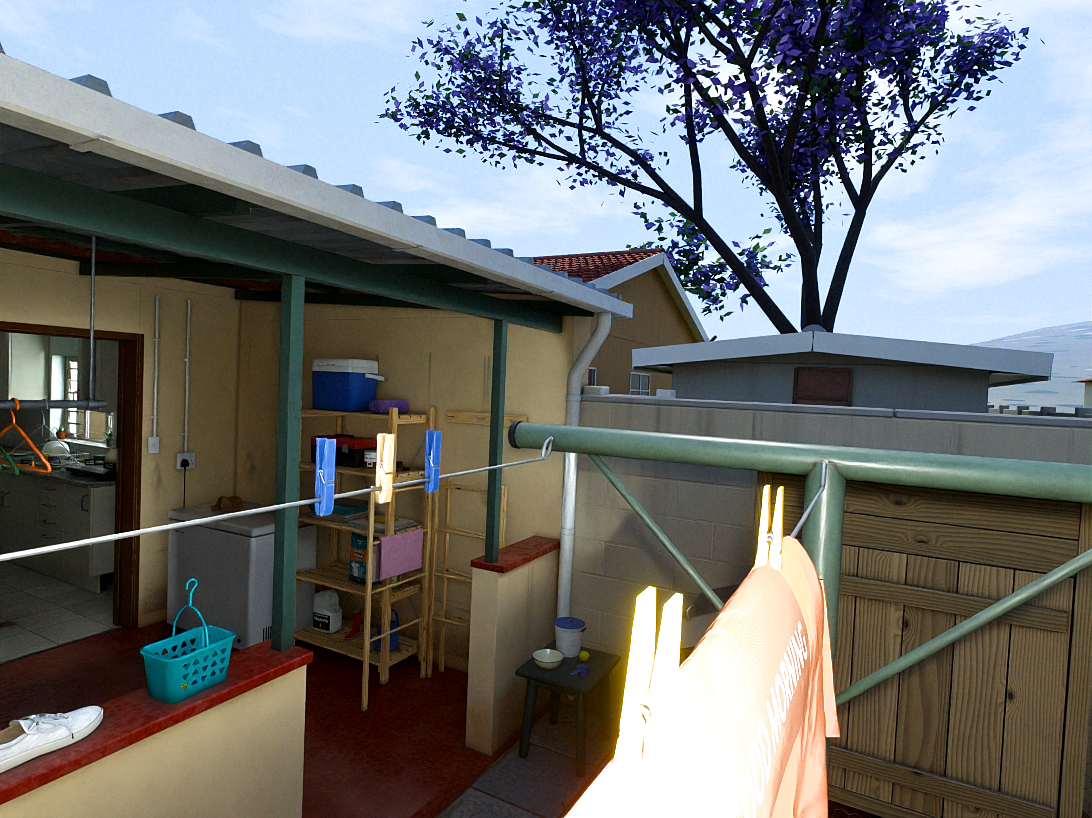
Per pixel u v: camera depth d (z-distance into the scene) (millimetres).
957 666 1883
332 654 4101
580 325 3619
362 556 3949
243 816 1830
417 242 1930
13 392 6149
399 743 3128
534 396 3670
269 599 4085
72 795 1427
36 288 3750
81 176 1936
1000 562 1830
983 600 1838
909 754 1946
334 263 2077
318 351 4526
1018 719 1814
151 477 4408
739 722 233
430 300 2527
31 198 1335
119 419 4365
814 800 422
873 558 1988
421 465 4080
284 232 2508
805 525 817
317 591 4553
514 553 3256
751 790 221
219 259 1734
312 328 4553
